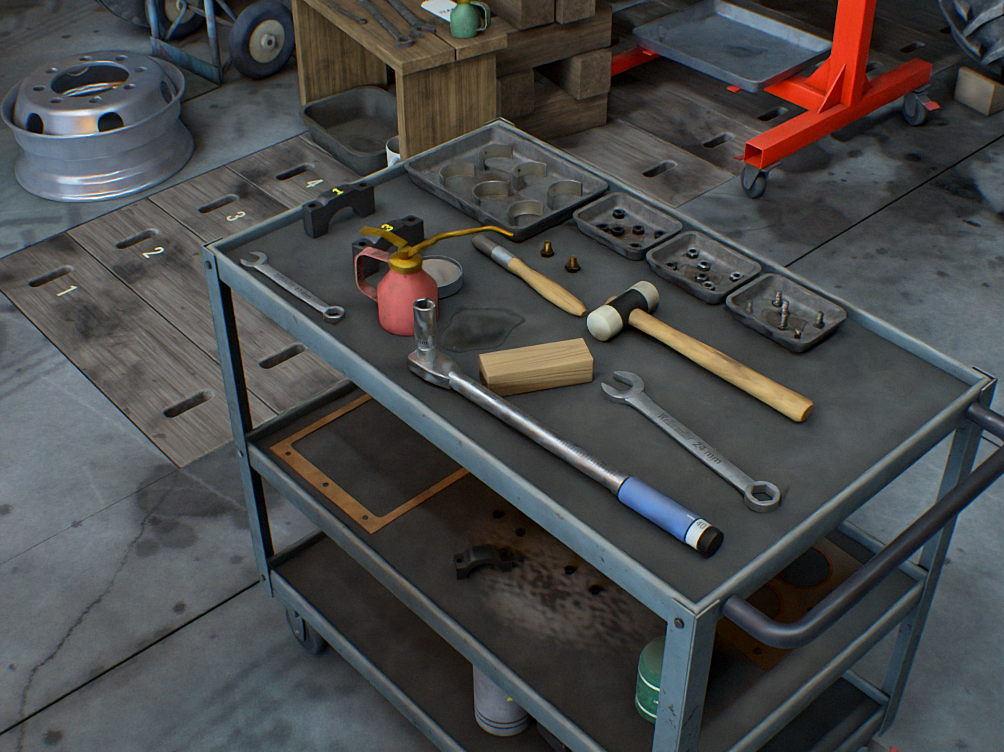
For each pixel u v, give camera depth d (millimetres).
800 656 1702
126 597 2403
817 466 1474
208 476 2663
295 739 2158
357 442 2037
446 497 1941
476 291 1744
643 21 4438
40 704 2204
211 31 3945
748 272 1758
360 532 1884
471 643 1704
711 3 4014
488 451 1496
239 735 2163
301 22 3638
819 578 1810
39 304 3144
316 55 3723
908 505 2591
